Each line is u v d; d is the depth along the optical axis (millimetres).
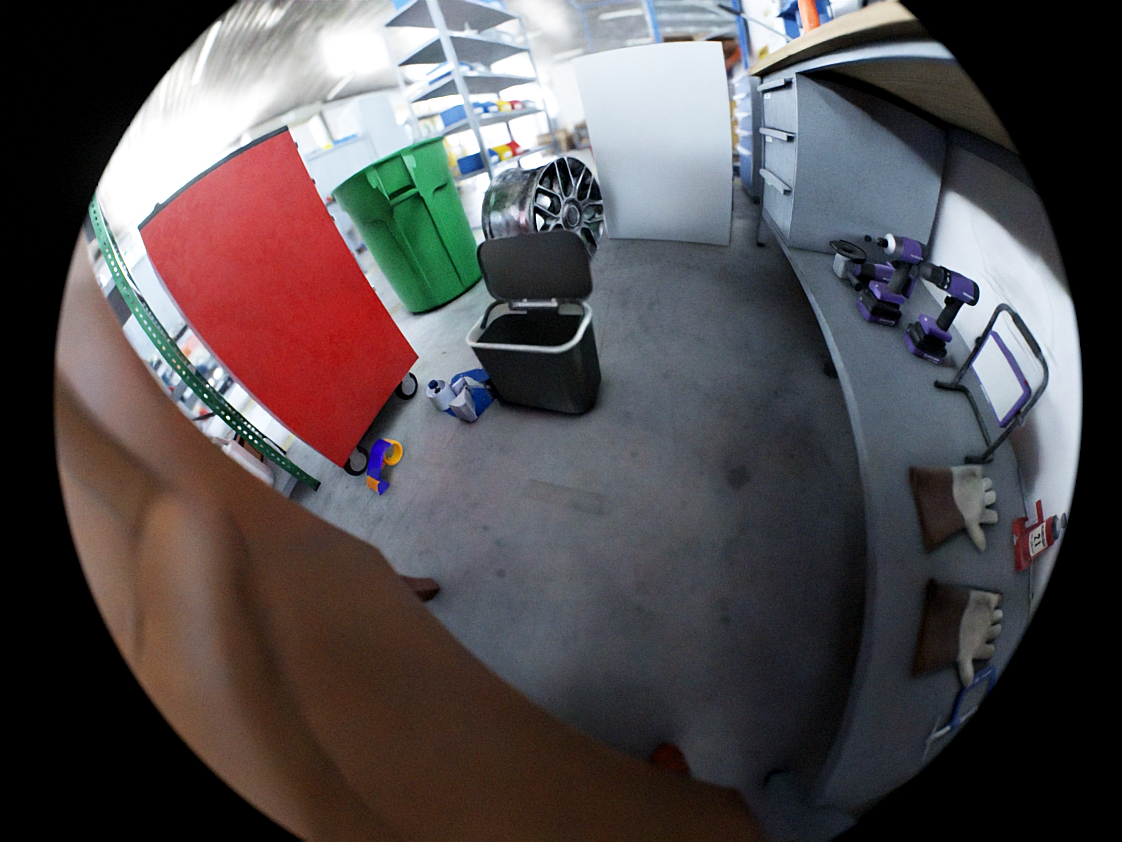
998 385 151
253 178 300
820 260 703
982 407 243
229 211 280
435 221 1118
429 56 972
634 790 116
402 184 928
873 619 192
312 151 1545
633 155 1091
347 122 1813
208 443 186
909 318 470
